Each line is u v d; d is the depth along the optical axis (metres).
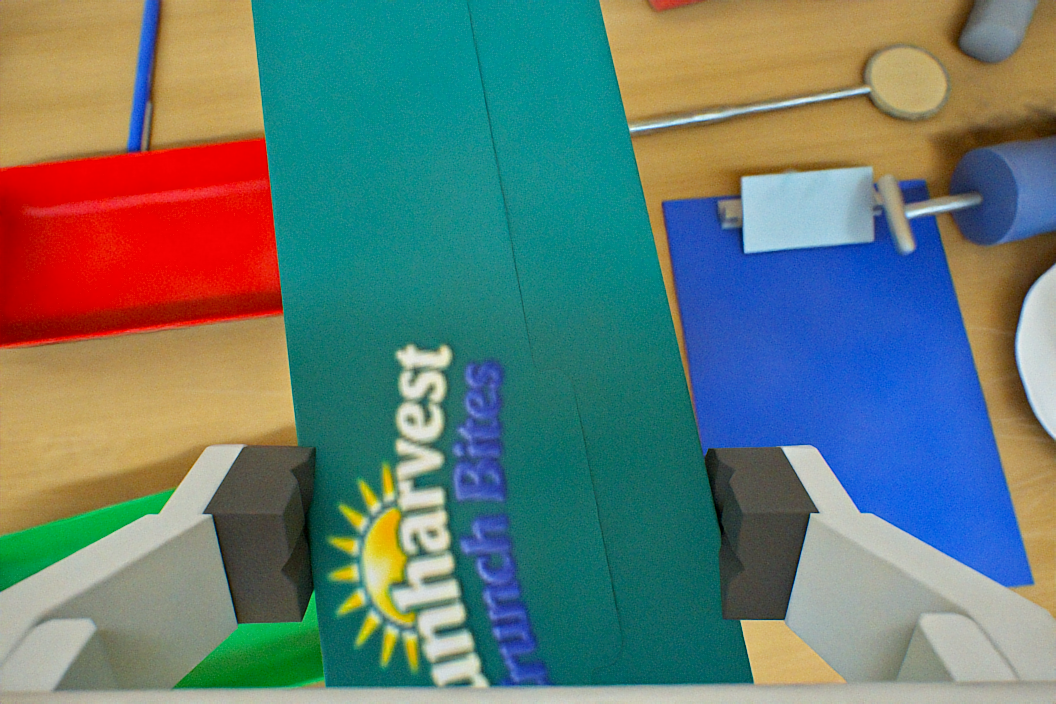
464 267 0.102
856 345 0.417
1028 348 0.404
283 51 0.110
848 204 0.428
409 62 0.109
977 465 0.399
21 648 0.063
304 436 0.098
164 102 0.460
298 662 0.362
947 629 0.067
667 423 0.099
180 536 0.079
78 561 0.074
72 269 0.425
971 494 0.394
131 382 0.410
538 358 0.100
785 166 0.451
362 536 0.094
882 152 0.455
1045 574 0.386
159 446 0.401
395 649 0.091
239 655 0.369
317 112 0.108
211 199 0.438
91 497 0.393
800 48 0.475
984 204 0.410
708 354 0.415
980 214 0.415
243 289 0.423
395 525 0.095
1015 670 0.064
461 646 0.091
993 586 0.073
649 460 0.098
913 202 0.442
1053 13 0.484
